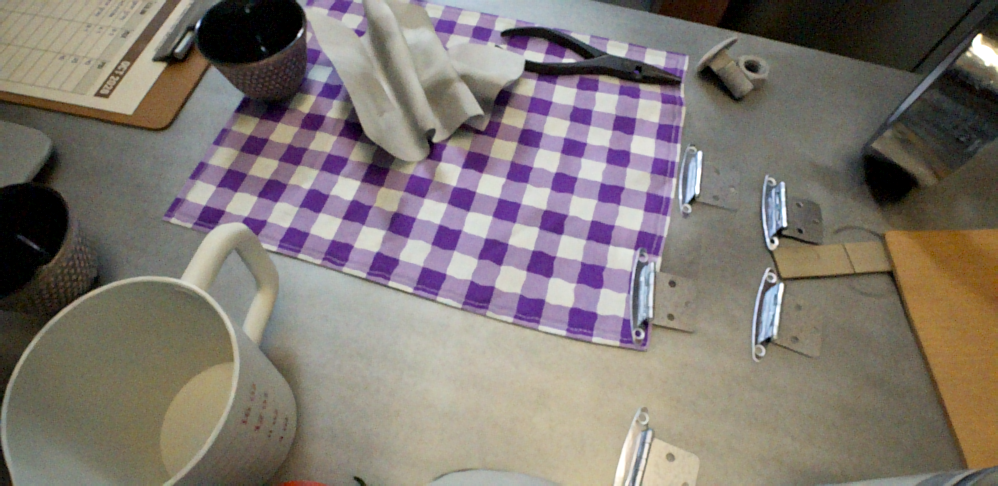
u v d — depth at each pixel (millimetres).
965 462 293
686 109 414
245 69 342
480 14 455
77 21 436
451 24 449
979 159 402
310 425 295
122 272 335
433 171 377
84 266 302
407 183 371
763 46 452
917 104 316
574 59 433
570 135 396
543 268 343
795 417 306
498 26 449
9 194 295
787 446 298
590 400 307
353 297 332
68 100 395
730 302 339
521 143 390
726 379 315
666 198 372
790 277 345
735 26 1352
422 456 290
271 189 366
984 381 315
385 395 305
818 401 311
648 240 356
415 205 363
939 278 344
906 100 387
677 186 380
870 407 310
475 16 454
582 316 329
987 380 315
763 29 1295
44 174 368
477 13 456
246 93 376
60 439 216
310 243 347
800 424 304
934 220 374
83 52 419
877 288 347
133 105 394
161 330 257
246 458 229
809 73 438
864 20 1506
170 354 275
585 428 300
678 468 290
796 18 1238
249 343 232
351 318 326
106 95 398
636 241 355
